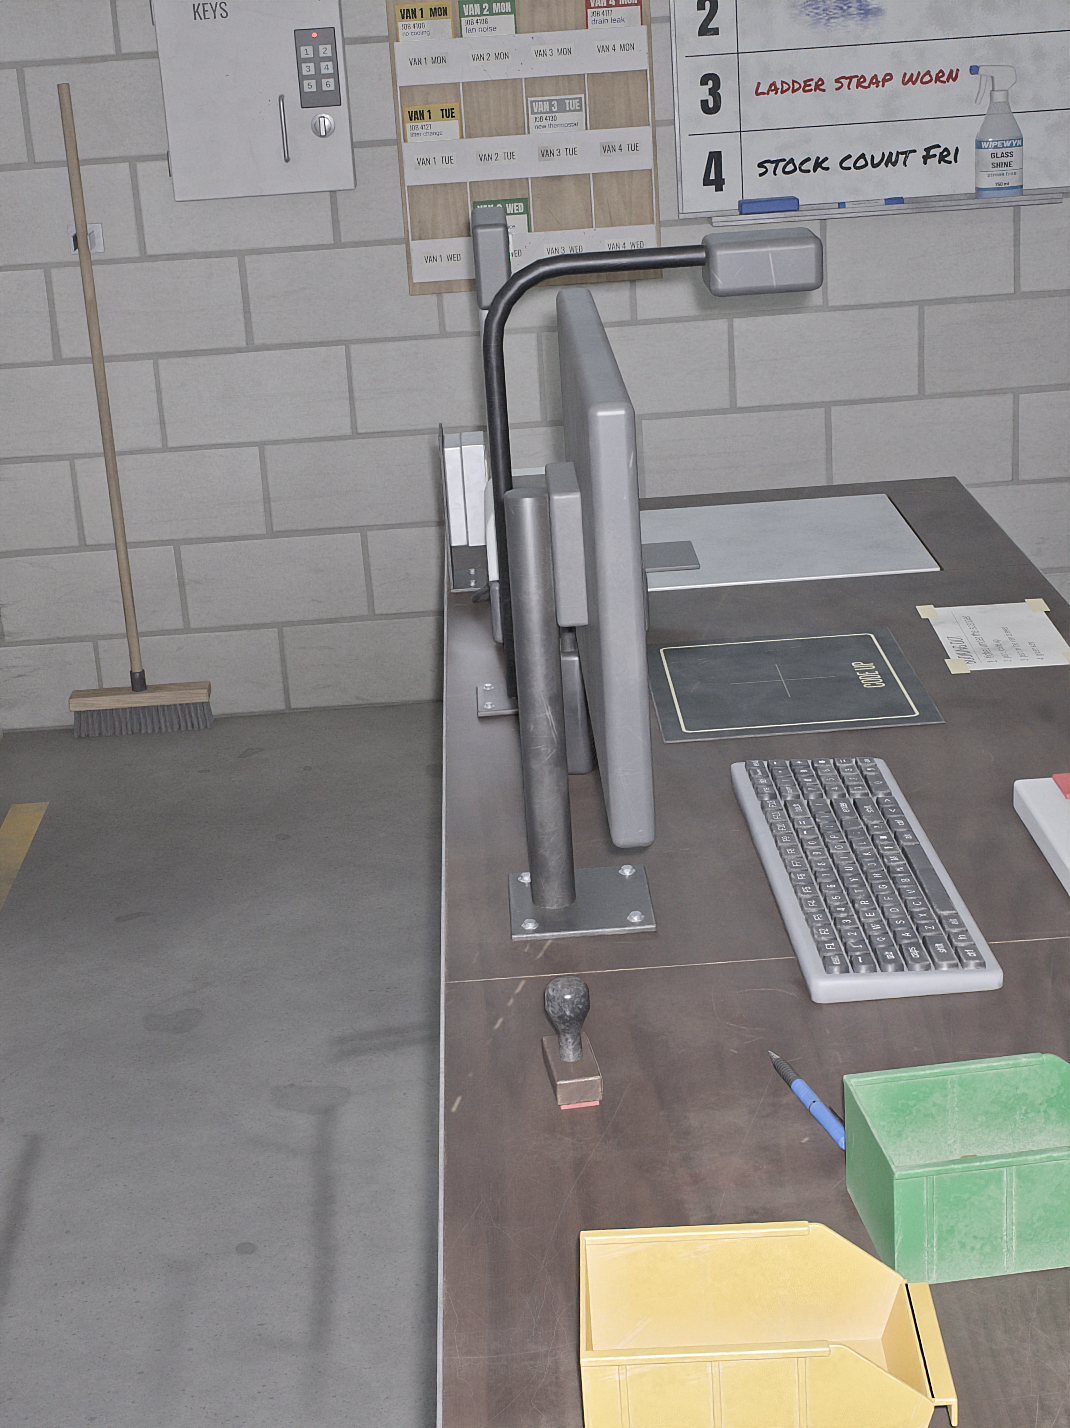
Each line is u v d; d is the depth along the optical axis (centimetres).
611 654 149.3
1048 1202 127.8
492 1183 141.9
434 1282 294.2
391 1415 268.7
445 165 469.3
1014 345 489.0
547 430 491.6
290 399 487.5
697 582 262.1
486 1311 129.0
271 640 504.4
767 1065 153.9
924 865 178.5
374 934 395.9
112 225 474.7
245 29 453.4
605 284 481.9
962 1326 124.8
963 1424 116.9
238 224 475.5
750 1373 111.9
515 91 467.5
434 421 490.0
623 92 468.3
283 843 437.6
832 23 465.1
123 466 490.9
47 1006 377.4
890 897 172.8
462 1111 150.7
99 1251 306.2
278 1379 276.7
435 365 486.2
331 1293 293.3
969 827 190.2
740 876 183.7
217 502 494.1
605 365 155.7
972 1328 124.6
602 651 149.5
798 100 469.7
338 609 502.8
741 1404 112.4
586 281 480.3
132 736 501.4
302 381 486.4
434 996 371.8
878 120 471.6
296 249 477.7
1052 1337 123.4
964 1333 124.2
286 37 454.1
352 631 504.4
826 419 492.9
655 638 244.1
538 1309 128.9
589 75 467.0
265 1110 339.6
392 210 475.7
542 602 170.8
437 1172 319.8
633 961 170.3
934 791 198.2
